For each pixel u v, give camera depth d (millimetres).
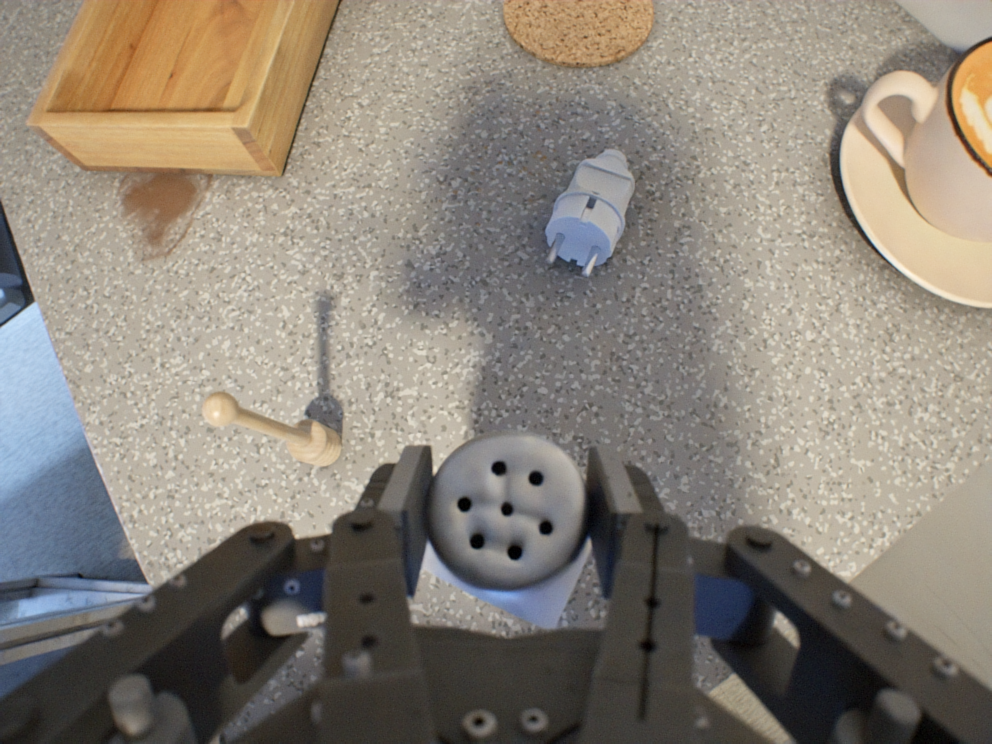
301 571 102
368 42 357
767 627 100
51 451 1254
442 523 133
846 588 86
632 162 322
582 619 263
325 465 287
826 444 276
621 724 56
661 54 341
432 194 324
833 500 269
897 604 810
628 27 341
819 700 79
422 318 305
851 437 276
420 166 329
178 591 87
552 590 151
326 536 114
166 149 310
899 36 337
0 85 375
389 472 142
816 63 334
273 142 312
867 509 267
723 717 65
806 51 337
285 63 309
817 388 283
